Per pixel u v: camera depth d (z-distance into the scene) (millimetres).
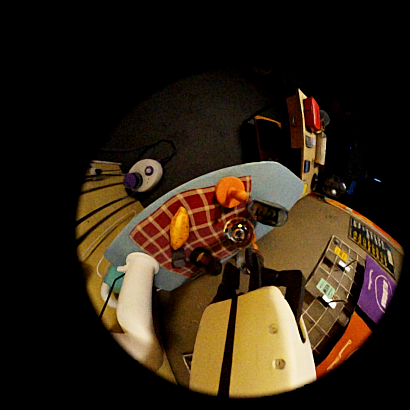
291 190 391
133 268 110
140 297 81
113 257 82
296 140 369
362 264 178
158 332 137
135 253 133
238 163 905
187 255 263
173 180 638
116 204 201
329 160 2240
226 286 99
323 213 563
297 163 836
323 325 120
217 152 705
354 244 278
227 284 101
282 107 457
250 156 913
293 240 460
